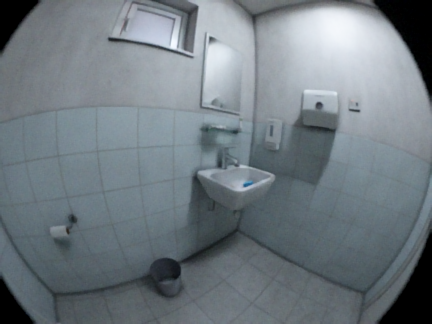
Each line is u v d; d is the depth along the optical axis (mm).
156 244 816
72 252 438
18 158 213
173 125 717
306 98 682
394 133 282
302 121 774
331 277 604
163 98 648
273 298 632
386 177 361
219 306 621
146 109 602
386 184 360
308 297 542
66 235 359
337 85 572
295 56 748
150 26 560
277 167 1062
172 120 706
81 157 453
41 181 322
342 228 626
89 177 493
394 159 300
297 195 937
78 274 448
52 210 368
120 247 646
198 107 797
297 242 926
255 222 1282
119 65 456
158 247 831
